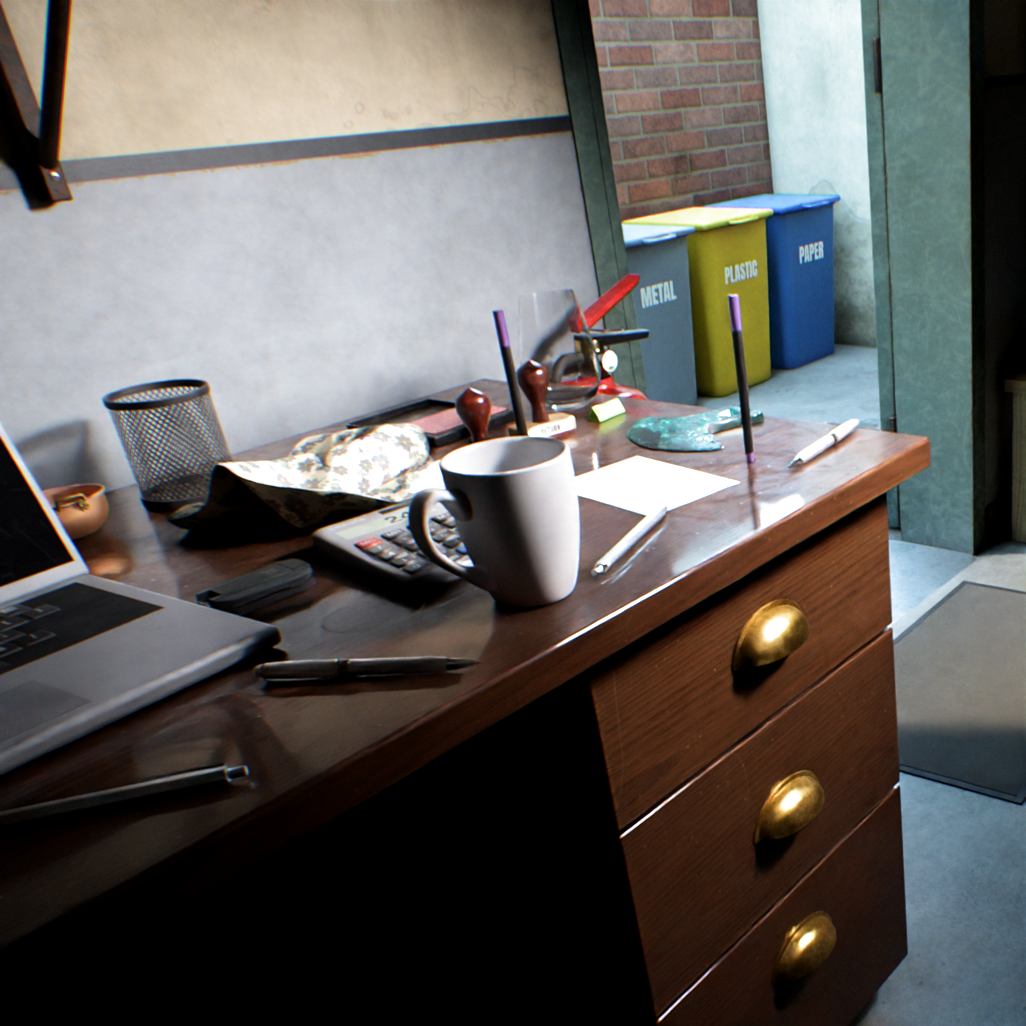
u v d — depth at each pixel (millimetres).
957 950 1513
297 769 604
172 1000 1235
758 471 1011
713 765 955
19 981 493
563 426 1137
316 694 679
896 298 2503
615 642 768
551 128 1402
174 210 1062
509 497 719
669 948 959
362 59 1182
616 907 919
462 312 1352
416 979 1192
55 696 658
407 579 798
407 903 1121
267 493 884
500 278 1387
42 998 1119
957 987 1453
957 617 2398
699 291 3919
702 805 953
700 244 3827
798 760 1068
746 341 4138
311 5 1126
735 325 972
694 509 932
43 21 946
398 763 638
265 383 1171
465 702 669
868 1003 1436
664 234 3624
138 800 581
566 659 732
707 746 941
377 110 1208
